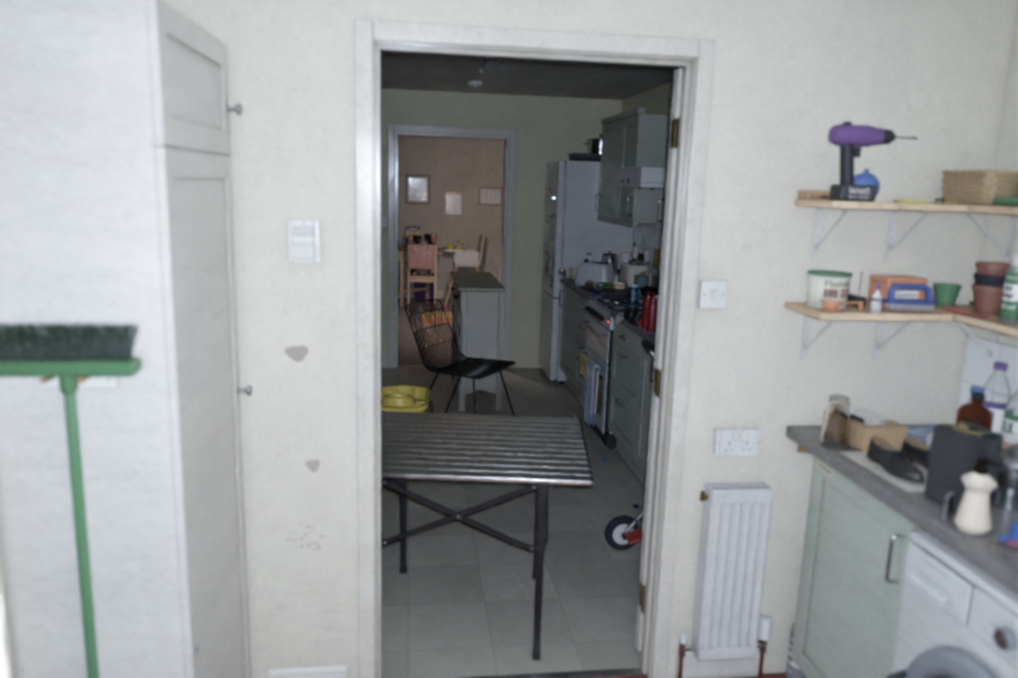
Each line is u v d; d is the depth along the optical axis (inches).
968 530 68.67
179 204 65.56
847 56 90.58
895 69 91.64
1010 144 92.96
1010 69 93.03
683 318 93.68
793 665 101.80
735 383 96.94
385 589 124.55
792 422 99.05
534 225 267.56
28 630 66.50
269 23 81.75
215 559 78.51
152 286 62.23
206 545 74.97
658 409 100.44
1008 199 83.50
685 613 102.55
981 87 93.49
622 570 133.18
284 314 87.95
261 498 91.86
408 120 255.19
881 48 90.92
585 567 133.81
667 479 97.69
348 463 92.41
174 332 63.32
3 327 59.16
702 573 98.27
